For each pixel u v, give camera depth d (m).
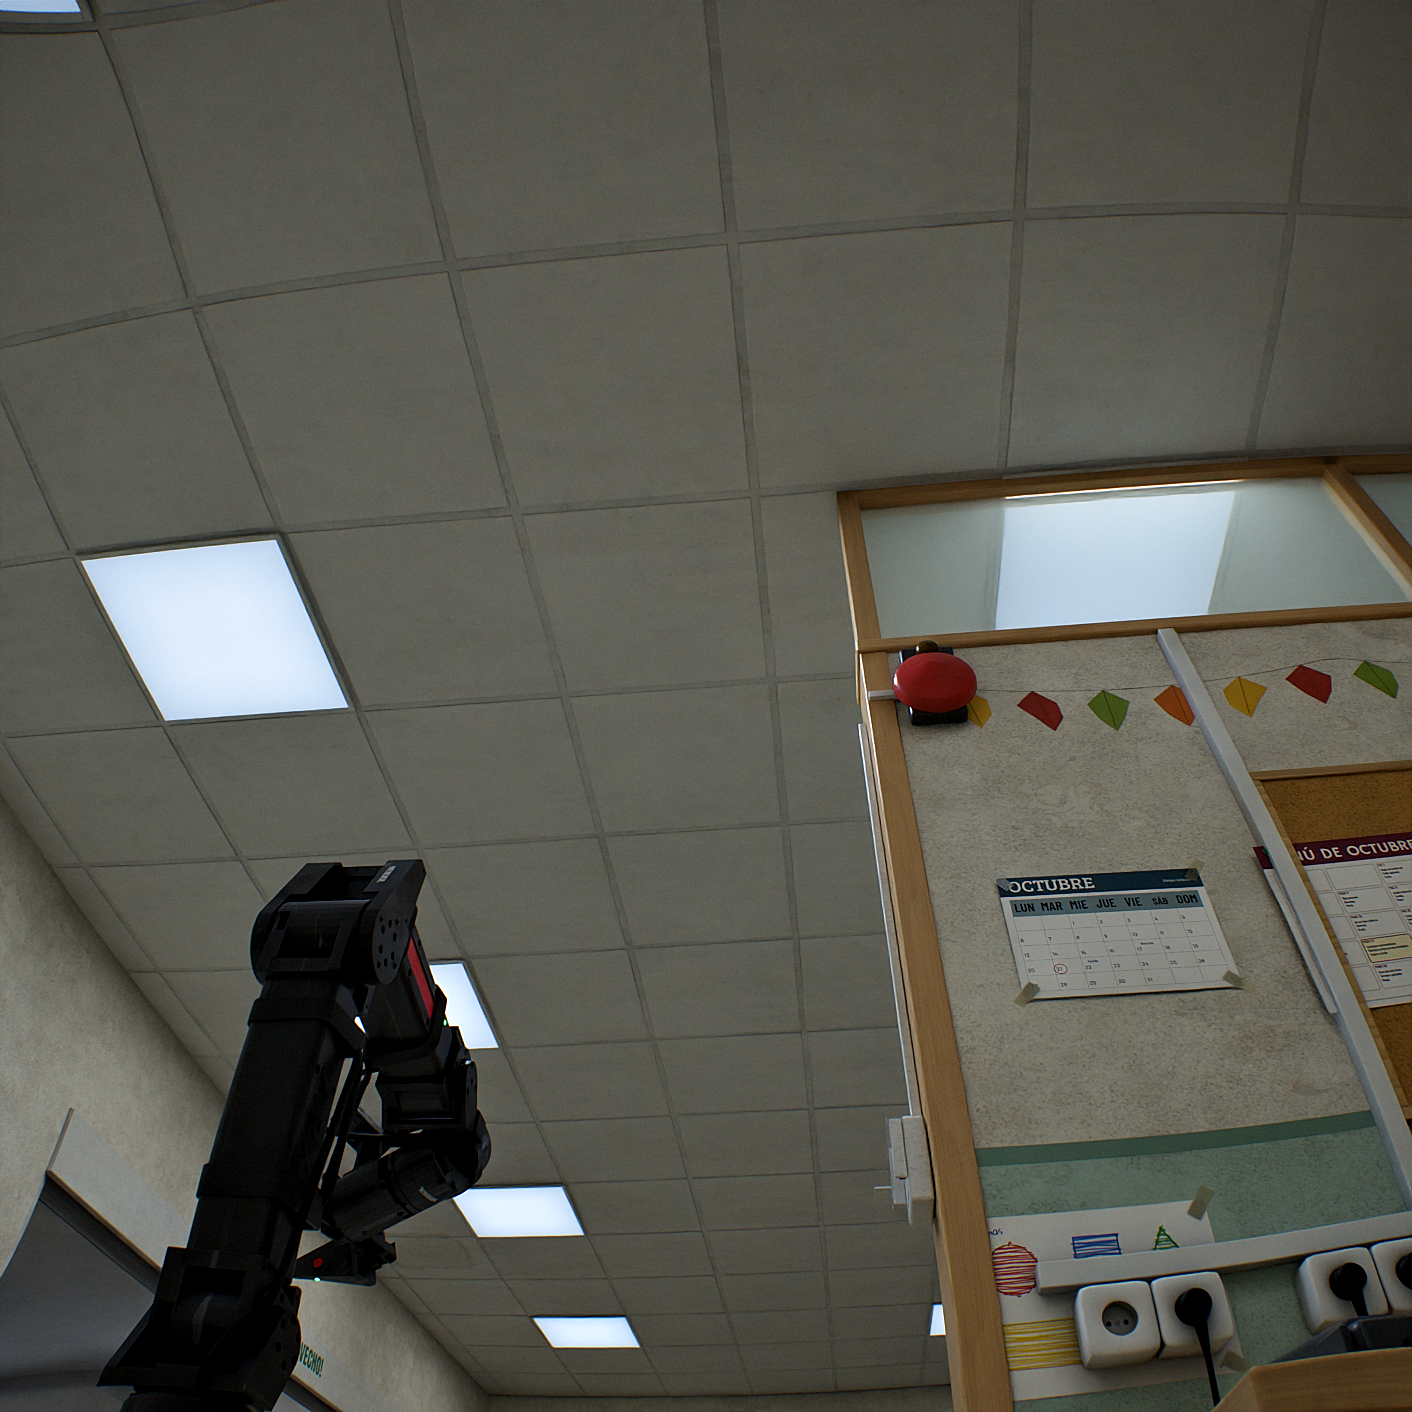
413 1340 6.191
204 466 2.521
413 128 2.037
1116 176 2.107
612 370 2.378
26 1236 5.782
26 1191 3.126
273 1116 0.607
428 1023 0.846
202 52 1.903
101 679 2.953
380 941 0.711
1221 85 1.972
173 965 3.853
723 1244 5.467
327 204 2.128
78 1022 3.550
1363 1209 1.160
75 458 2.491
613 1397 7.353
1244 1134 1.256
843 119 2.042
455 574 2.734
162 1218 3.846
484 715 3.054
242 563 2.693
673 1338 6.448
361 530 2.646
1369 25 1.881
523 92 1.999
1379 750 1.722
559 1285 5.853
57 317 2.249
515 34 1.925
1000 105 2.020
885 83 1.996
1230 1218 1.179
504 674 2.954
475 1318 6.253
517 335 2.324
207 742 3.115
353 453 2.507
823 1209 5.196
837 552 2.697
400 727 3.082
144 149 2.024
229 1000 3.997
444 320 2.300
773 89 2.004
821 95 2.012
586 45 1.944
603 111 2.027
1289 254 2.206
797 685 2.988
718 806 3.313
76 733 3.089
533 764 3.185
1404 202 2.105
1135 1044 1.366
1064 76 1.979
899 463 2.535
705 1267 5.671
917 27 1.926
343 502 2.593
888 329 2.322
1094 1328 1.063
